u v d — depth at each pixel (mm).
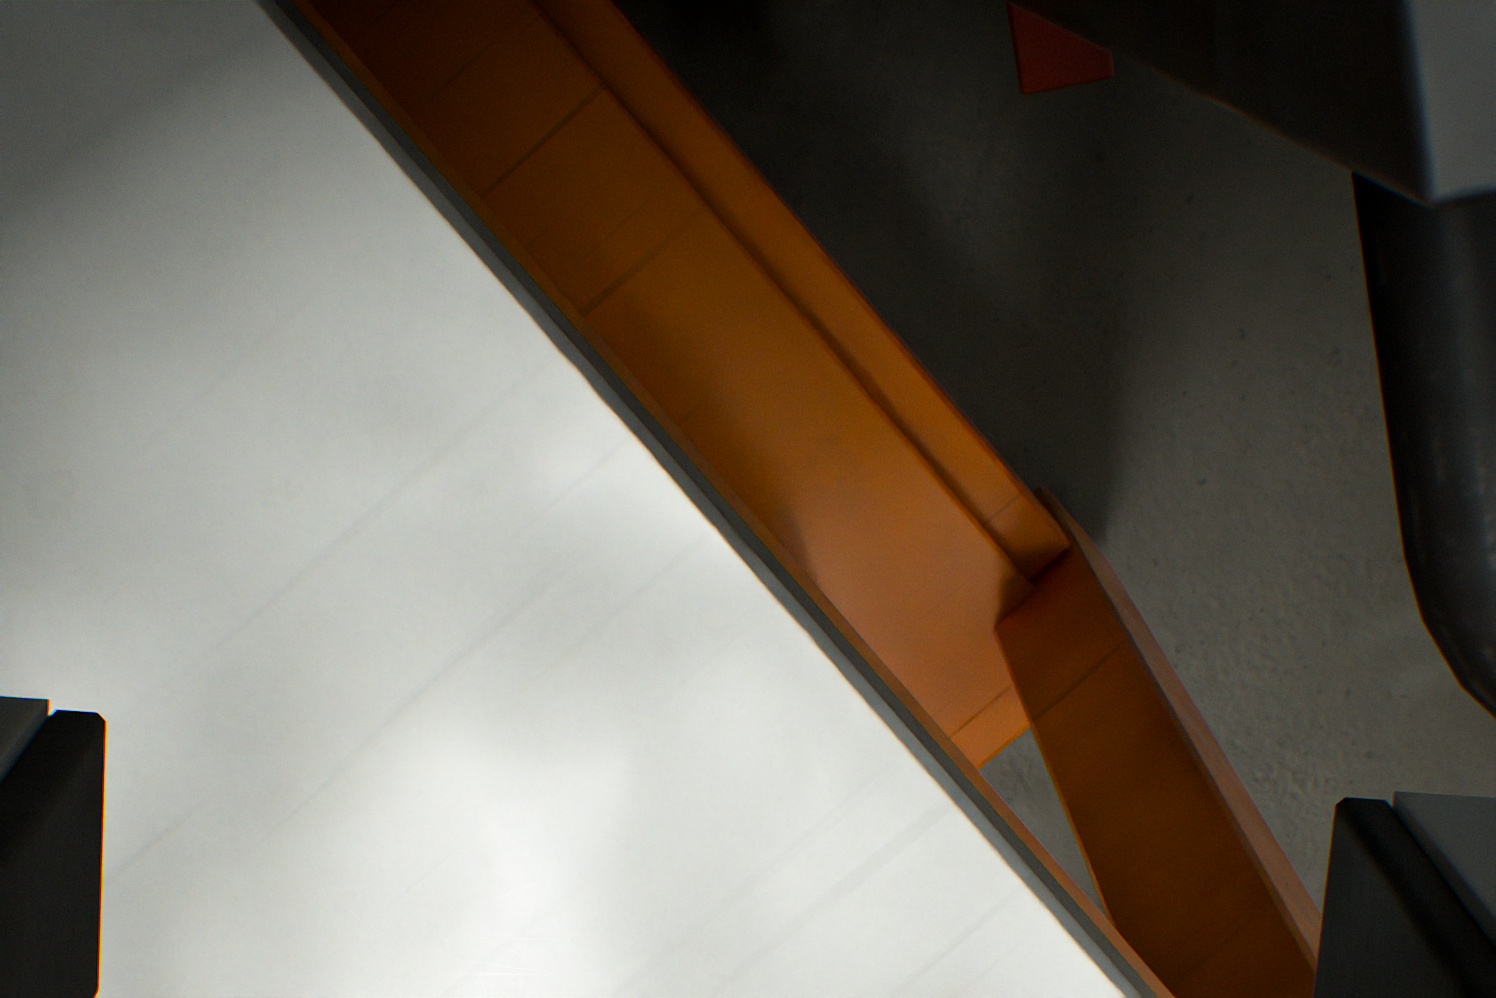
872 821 418
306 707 414
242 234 400
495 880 420
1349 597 1299
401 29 1095
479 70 1099
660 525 409
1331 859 135
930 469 1134
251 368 404
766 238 1126
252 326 402
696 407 1127
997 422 1281
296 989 423
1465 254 445
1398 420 457
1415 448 456
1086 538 1247
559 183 1108
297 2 429
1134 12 637
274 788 416
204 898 420
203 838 418
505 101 1101
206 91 396
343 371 404
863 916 421
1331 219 1264
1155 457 1285
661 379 1124
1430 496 457
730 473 1133
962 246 1264
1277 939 750
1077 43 1148
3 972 114
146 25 394
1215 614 1300
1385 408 460
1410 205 445
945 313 1270
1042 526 1152
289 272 401
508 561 410
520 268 413
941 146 1255
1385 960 125
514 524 409
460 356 404
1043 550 1154
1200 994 757
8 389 404
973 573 1142
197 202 399
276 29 394
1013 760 1313
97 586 410
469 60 1098
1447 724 1312
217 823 417
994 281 1267
